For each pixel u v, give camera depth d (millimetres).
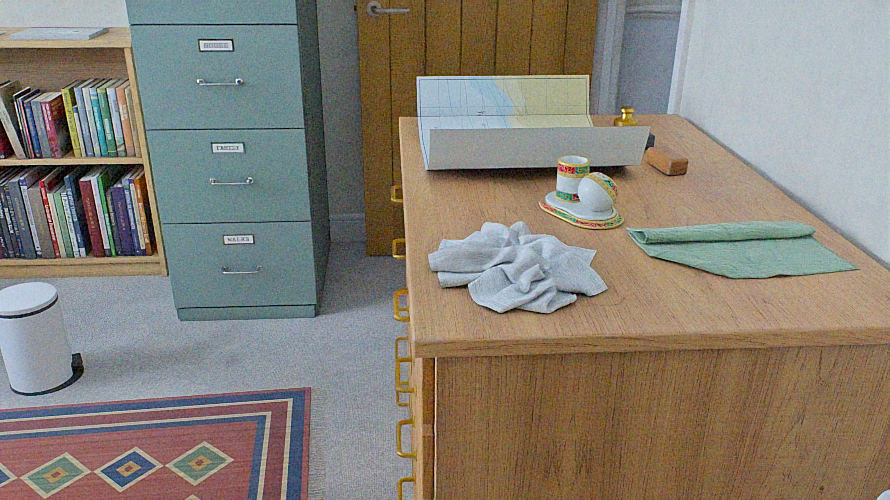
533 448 1022
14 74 2741
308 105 2373
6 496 1784
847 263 1121
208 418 2056
